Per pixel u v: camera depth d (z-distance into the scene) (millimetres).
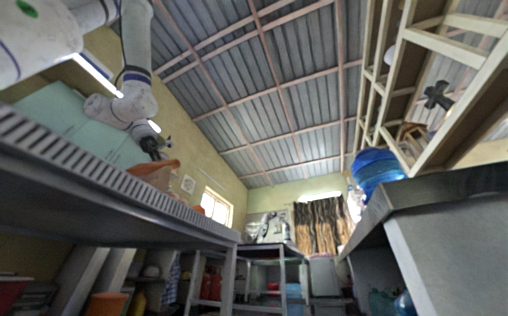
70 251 1320
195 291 1982
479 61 535
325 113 3398
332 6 2019
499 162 428
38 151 177
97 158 241
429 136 968
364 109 1980
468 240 407
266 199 5403
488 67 511
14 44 207
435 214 476
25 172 183
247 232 4846
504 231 384
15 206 395
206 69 2786
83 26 438
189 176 3194
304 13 2059
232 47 2480
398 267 1615
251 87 3026
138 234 653
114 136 1679
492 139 3603
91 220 490
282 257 1629
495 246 376
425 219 481
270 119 3626
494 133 3472
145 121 665
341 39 2222
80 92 1508
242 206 5209
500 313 311
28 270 1064
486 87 554
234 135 3995
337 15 2006
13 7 201
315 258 3224
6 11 195
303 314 1927
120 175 272
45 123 1150
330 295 2748
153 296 1594
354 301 2333
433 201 448
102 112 499
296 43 2403
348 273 3365
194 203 3161
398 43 943
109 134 1630
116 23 2030
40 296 975
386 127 1587
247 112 3484
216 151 4412
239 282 3361
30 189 291
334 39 2340
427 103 968
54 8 249
